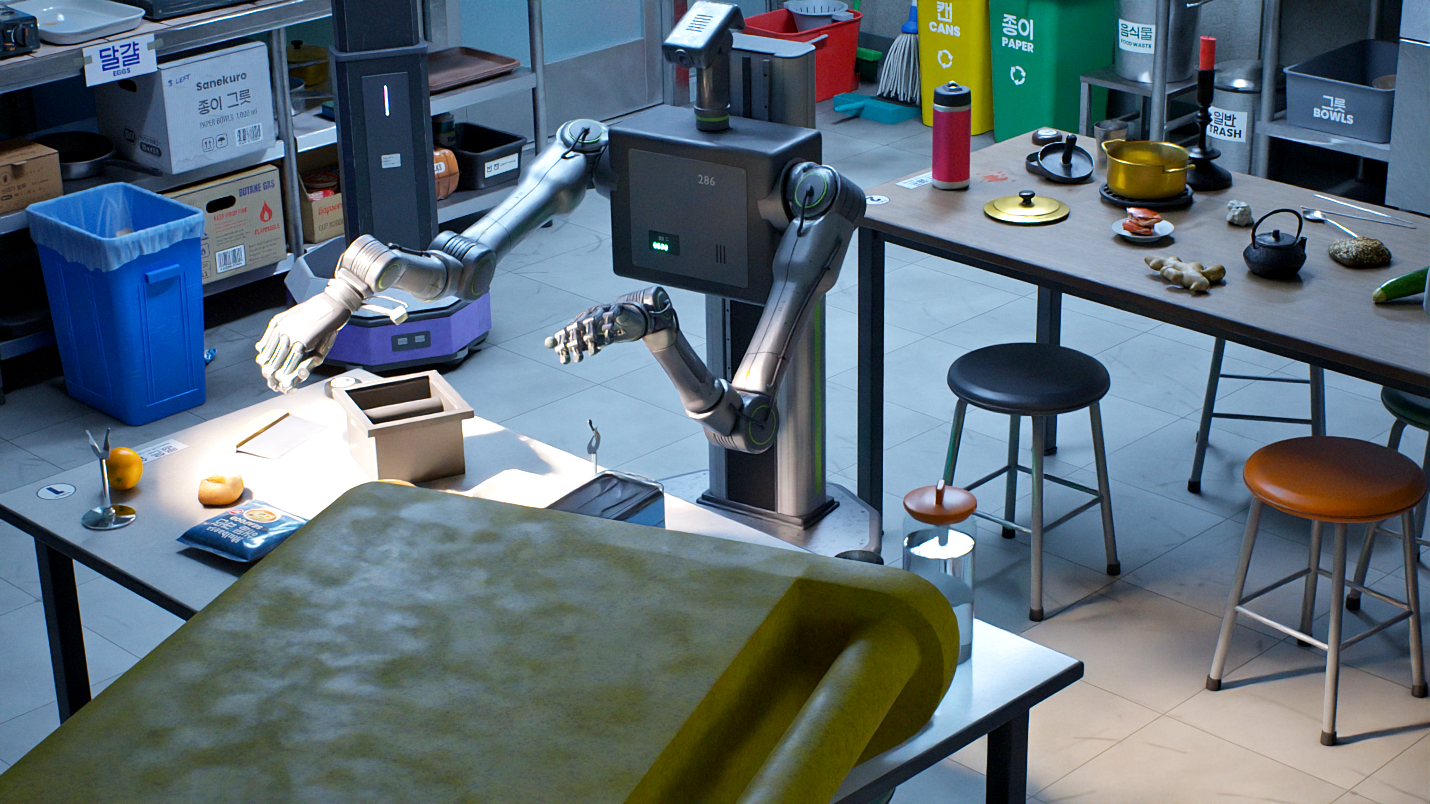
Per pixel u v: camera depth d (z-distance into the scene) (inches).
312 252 257.46
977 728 128.31
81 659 159.71
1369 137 275.65
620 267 185.89
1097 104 319.01
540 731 86.45
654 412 242.58
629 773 83.95
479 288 174.17
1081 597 205.44
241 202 260.36
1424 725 185.62
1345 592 205.29
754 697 93.89
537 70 286.12
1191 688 191.37
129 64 246.12
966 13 316.71
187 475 158.41
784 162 176.58
